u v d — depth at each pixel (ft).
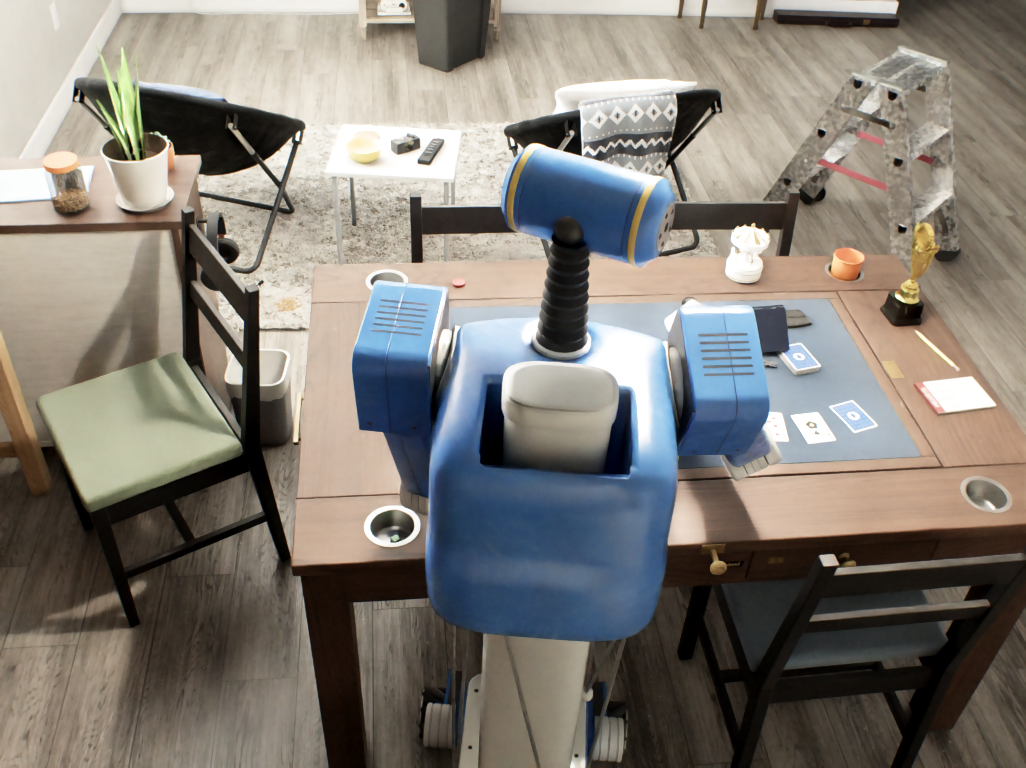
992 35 20.381
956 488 6.400
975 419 6.942
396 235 13.066
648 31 19.378
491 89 16.885
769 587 6.940
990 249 13.661
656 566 4.152
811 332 7.643
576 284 4.173
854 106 11.819
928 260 7.396
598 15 19.926
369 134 12.189
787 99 17.206
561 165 4.070
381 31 18.699
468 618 4.304
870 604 6.862
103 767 7.299
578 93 11.196
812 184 14.144
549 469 3.920
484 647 4.882
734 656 8.331
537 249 12.953
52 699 7.706
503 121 15.950
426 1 16.668
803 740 7.750
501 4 19.626
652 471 3.888
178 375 8.385
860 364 7.364
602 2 19.817
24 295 8.493
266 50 17.758
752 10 20.245
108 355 8.989
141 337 8.906
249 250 12.674
